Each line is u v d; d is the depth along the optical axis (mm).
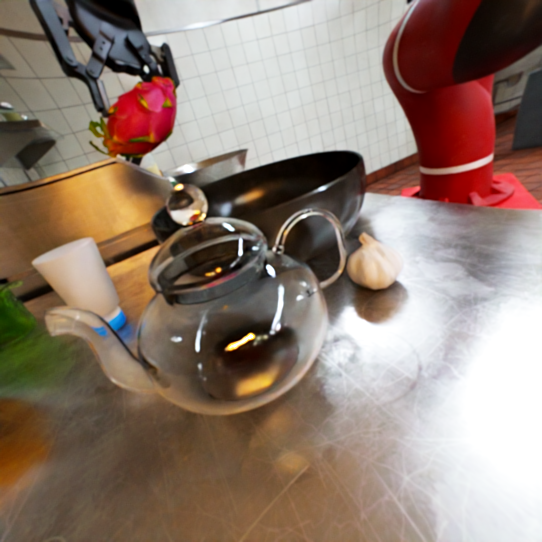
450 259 298
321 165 553
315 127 3117
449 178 643
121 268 570
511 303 228
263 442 187
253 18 2576
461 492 144
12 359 377
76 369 316
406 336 228
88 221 598
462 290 254
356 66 3132
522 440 157
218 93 2614
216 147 2733
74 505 194
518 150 3191
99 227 609
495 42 409
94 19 384
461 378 186
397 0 3141
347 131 3302
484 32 406
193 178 788
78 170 579
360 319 259
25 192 544
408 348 218
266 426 196
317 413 194
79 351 346
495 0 393
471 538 136
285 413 200
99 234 613
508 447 155
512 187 657
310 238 347
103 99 377
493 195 649
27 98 2117
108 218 612
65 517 191
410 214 415
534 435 158
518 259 270
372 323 251
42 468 224
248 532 151
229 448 190
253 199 627
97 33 383
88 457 217
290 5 2683
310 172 576
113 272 562
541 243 282
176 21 2347
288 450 178
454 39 425
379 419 179
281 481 164
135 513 176
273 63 2749
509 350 196
